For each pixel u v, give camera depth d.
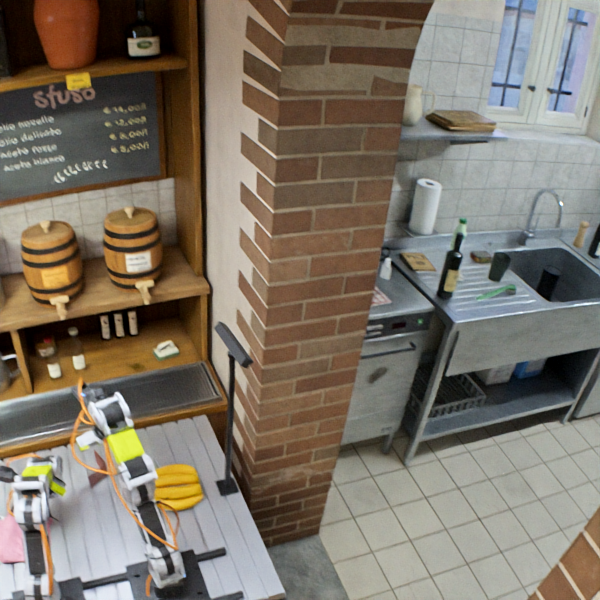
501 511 2.643
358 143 1.322
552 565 2.413
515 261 2.684
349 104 1.240
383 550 2.542
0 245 2.144
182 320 2.562
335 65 1.156
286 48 1.103
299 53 1.118
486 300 2.307
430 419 2.784
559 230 2.699
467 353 2.344
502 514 2.629
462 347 2.309
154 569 1.504
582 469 2.787
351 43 1.111
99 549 1.748
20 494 1.478
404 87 1.225
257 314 1.728
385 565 2.489
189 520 1.806
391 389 2.564
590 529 0.630
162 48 1.744
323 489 2.370
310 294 1.642
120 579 1.657
